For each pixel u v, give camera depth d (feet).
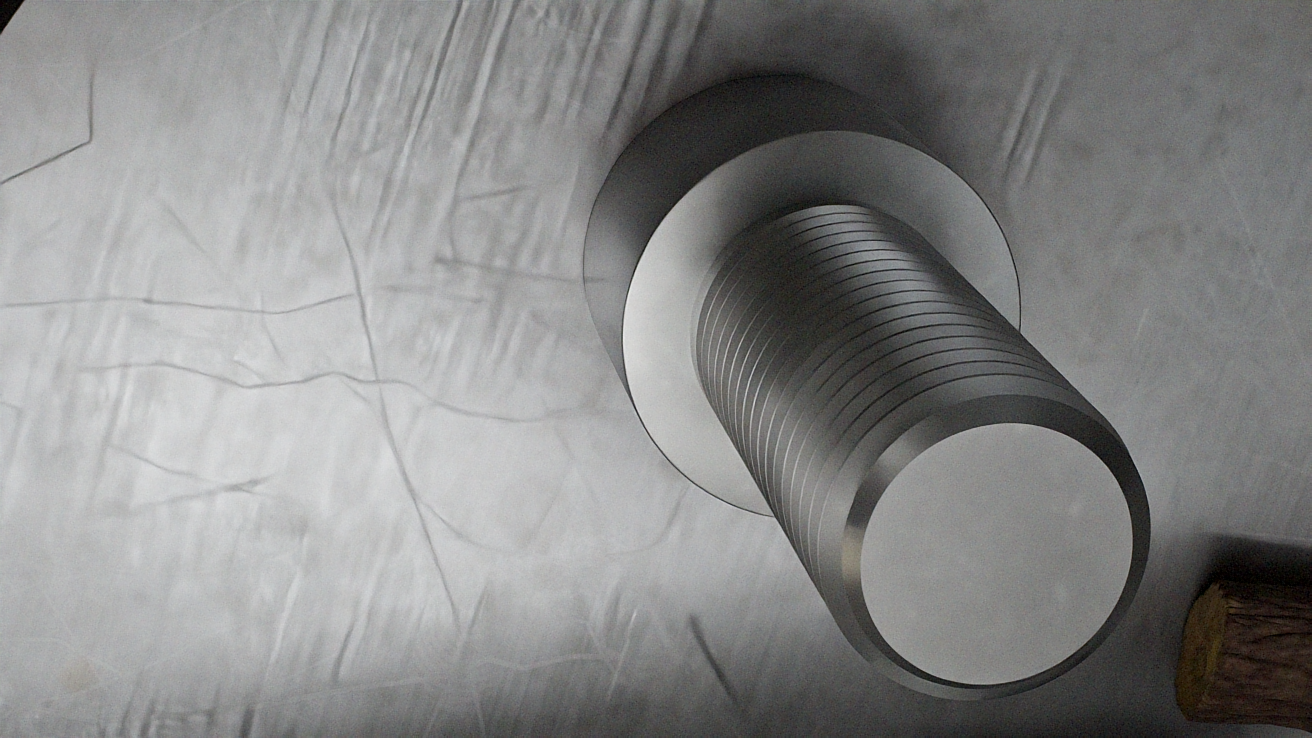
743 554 0.732
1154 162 0.718
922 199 0.640
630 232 0.649
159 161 0.673
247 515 0.705
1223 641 0.724
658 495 0.723
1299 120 0.721
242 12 0.666
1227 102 0.716
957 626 0.510
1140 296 0.729
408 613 0.721
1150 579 0.755
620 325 0.639
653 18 0.683
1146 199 0.721
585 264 0.695
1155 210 0.722
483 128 0.685
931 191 0.639
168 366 0.689
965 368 0.513
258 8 0.666
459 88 0.680
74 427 0.690
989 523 0.504
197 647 0.714
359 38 0.672
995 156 0.710
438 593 0.720
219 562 0.707
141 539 0.702
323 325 0.693
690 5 0.684
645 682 0.739
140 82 0.666
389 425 0.704
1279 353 0.741
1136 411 0.739
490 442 0.710
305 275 0.688
